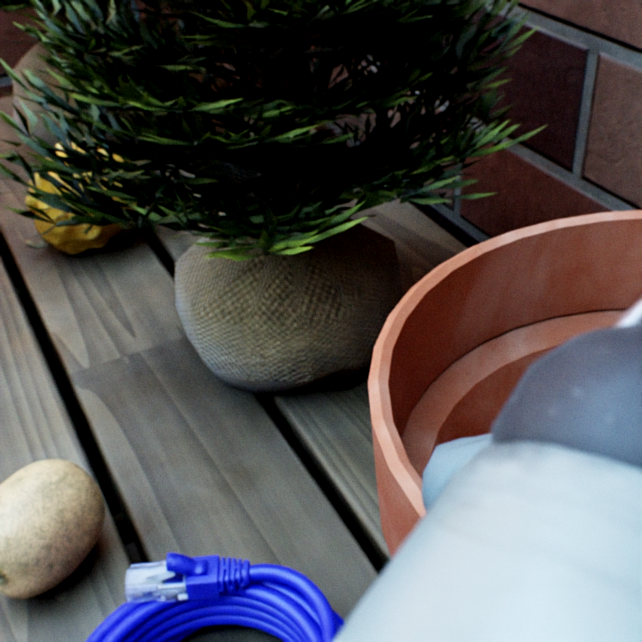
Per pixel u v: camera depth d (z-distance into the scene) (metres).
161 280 0.557
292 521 0.392
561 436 0.061
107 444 0.439
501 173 0.567
